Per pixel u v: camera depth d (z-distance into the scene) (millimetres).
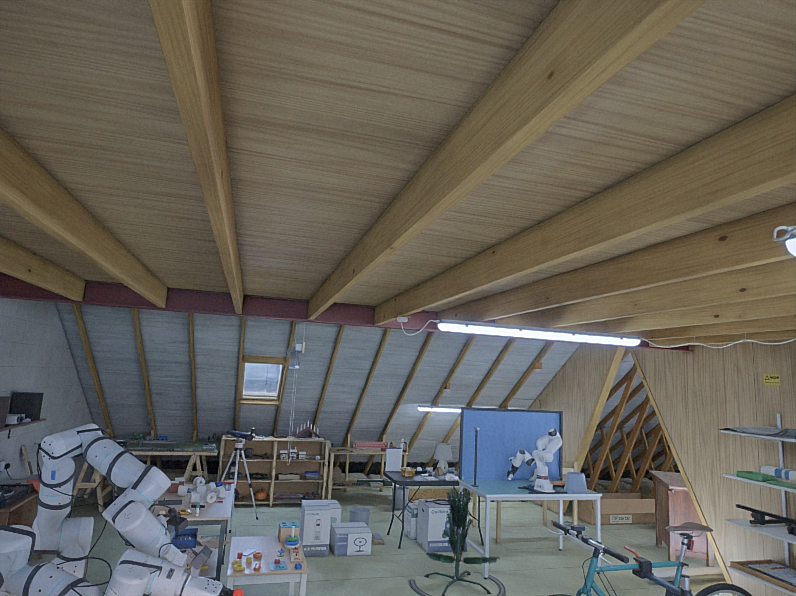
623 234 1526
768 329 3553
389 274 3165
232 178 1703
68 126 1386
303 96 1172
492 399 8336
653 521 7373
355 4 872
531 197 1731
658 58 971
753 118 1146
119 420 7545
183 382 7038
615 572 5330
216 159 1201
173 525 1833
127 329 6130
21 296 3880
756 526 4247
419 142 1370
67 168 1692
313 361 7020
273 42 985
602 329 4334
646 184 1451
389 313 4133
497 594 4593
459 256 2609
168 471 7927
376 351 7024
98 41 1010
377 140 1372
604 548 2565
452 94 1131
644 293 3074
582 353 7396
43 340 5460
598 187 1613
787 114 1070
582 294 2677
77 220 2044
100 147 1511
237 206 1994
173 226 2331
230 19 926
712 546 5089
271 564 3705
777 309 2892
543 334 4086
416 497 8913
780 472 4357
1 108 1305
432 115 1226
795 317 3383
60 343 5947
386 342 6899
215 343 6506
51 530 1929
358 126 1300
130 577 1446
